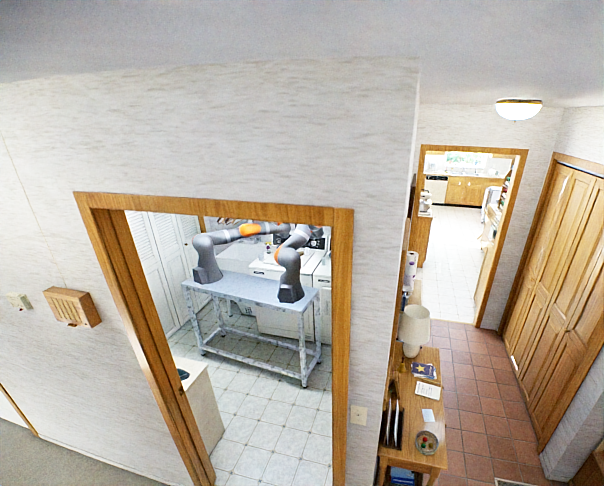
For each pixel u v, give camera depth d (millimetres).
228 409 2631
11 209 1161
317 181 825
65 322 1336
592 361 1798
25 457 2155
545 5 331
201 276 2751
